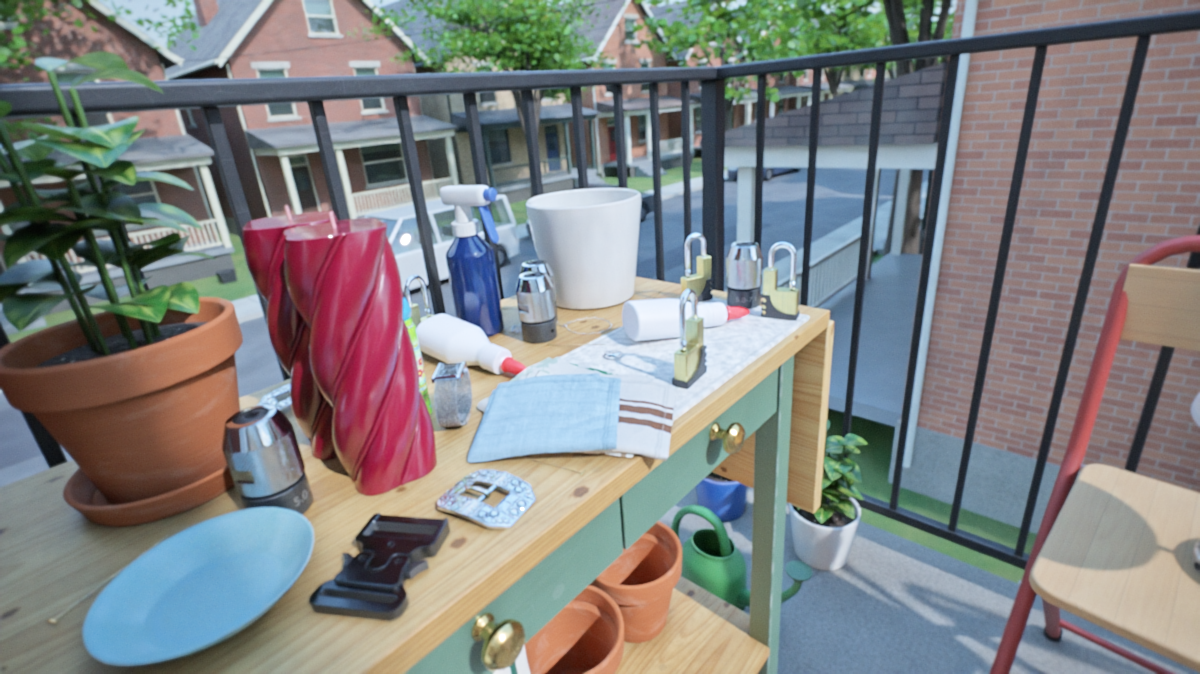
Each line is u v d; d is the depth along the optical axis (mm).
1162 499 778
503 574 362
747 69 1167
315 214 470
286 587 327
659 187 1171
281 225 426
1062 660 1037
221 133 595
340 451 433
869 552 1310
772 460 771
